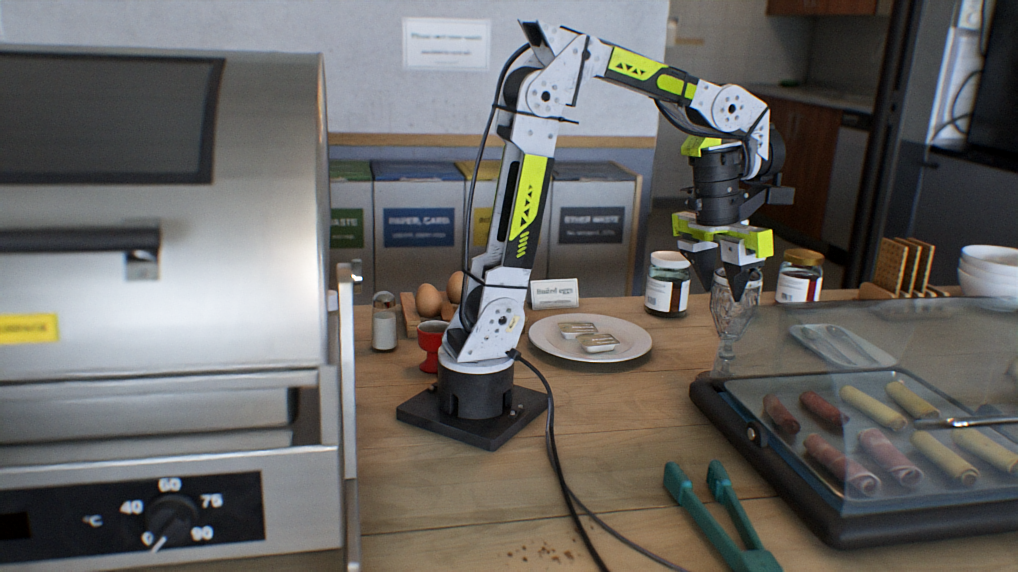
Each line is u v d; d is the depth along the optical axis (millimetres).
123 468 602
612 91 2635
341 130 2490
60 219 529
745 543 749
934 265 2952
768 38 5529
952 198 2856
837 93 5099
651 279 1345
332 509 652
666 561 729
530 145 882
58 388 533
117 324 535
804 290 1382
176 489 615
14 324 521
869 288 1427
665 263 1322
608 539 763
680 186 5746
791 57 5610
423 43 2455
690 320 1344
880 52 4913
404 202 2302
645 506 818
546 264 2459
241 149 570
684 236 1098
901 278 1378
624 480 863
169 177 550
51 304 525
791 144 4874
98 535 614
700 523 775
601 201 2430
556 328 1254
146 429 629
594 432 963
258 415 645
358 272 755
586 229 2448
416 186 2294
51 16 2224
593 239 2463
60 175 535
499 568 716
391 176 2265
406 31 2434
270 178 564
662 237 4965
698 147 979
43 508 597
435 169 2366
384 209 2295
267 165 568
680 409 1029
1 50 612
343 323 750
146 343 541
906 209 3067
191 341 547
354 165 2373
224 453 617
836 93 5101
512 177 949
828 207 4522
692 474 880
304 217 563
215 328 549
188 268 542
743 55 5530
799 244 4935
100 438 629
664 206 5770
